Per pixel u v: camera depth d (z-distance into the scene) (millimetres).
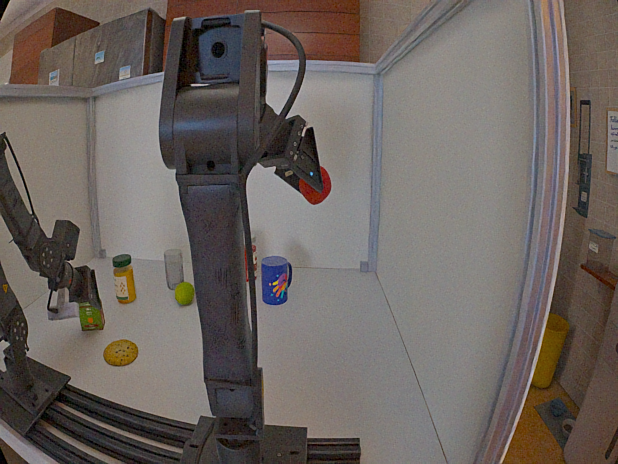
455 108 480
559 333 1570
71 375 545
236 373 342
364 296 1027
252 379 337
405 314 782
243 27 255
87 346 657
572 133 1639
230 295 312
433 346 571
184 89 257
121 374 597
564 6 1454
